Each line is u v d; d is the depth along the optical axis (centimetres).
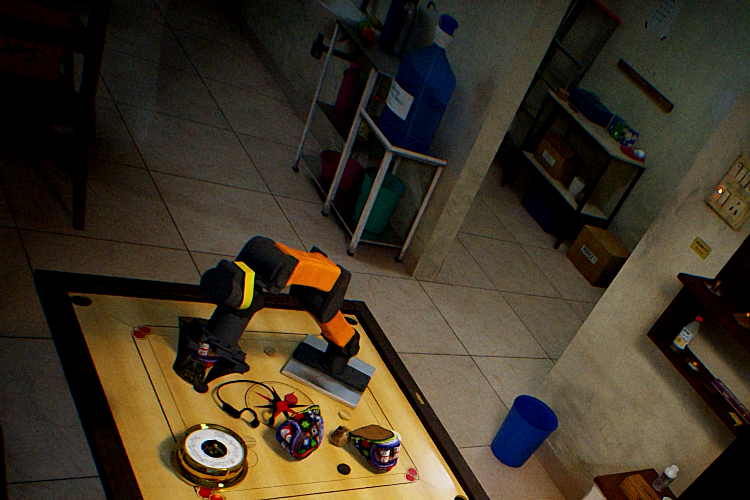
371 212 356.1
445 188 348.1
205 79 411.5
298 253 125.3
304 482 150.1
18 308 229.4
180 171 332.3
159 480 132.4
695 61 457.5
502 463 304.8
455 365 338.9
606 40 501.3
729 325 219.9
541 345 398.3
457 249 428.1
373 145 365.0
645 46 483.4
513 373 361.5
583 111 497.9
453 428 304.1
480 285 410.8
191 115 374.1
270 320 181.3
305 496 147.6
